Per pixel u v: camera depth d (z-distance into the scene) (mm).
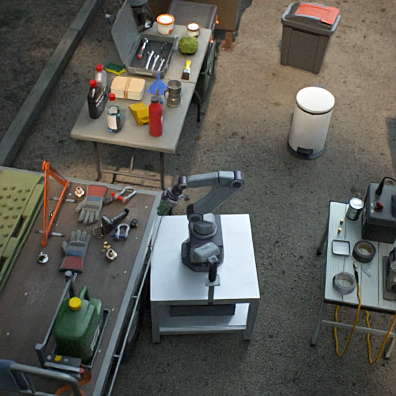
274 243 3865
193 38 3868
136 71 3709
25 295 2836
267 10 5674
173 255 3208
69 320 2470
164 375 3250
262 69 5069
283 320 3498
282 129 4584
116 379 3226
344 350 3214
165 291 3059
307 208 4070
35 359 2627
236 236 3307
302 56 4984
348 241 3269
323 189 4190
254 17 5588
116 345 2712
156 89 3513
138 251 3026
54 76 4775
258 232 3919
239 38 5356
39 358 2463
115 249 3030
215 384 3227
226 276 3132
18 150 4318
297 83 4961
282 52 5015
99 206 3176
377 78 5044
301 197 4134
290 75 5029
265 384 3237
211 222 2967
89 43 5227
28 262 2960
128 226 3108
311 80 4994
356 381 3267
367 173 4308
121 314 2787
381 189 3220
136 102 3584
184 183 2758
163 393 3181
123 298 2844
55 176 3050
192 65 3842
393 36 5462
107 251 3020
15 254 2947
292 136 4369
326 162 4366
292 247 3849
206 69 4529
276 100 4808
